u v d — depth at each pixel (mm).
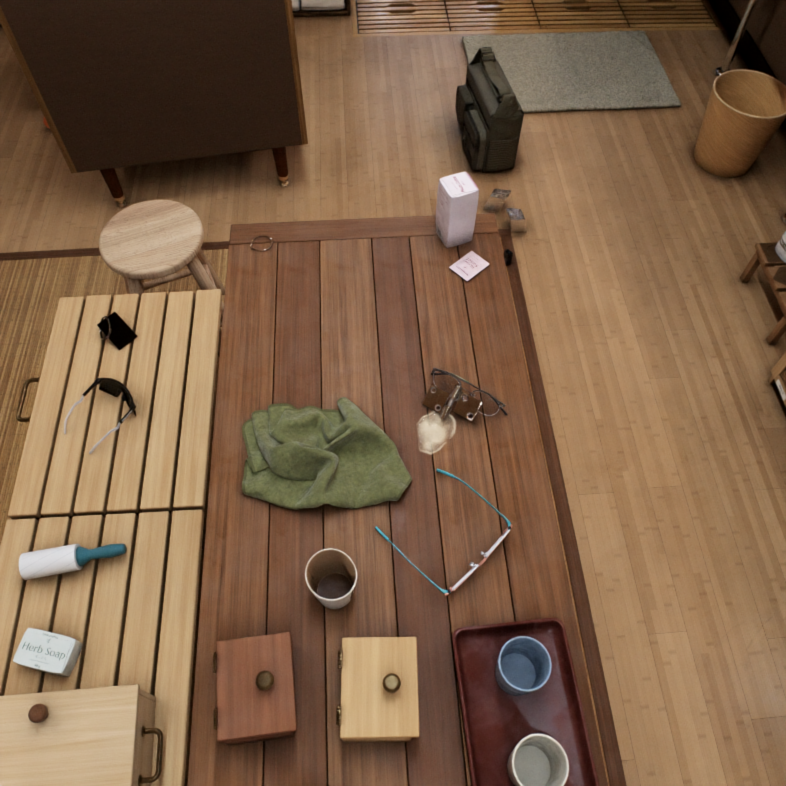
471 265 1249
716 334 2094
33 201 2377
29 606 1221
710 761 1478
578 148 2545
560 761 785
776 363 1927
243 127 2147
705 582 1689
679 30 2978
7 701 1042
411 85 2738
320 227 1307
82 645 1190
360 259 1265
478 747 838
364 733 797
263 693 819
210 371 1491
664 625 1633
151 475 1360
